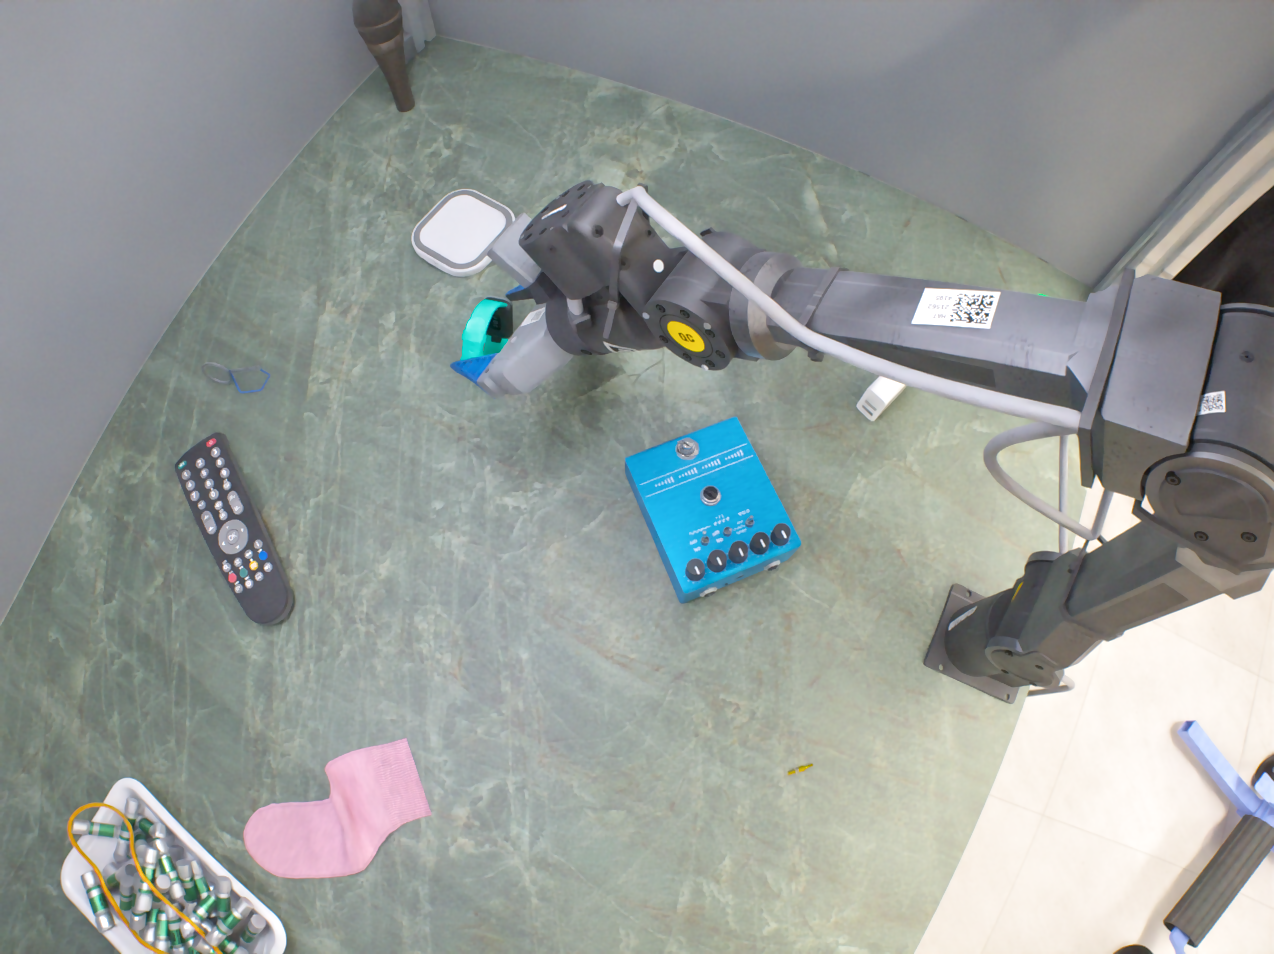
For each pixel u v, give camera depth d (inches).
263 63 25.32
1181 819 52.46
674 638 23.90
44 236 19.59
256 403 26.49
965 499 25.38
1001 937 50.03
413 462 25.75
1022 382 10.92
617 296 16.87
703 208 29.18
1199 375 8.79
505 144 30.33
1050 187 25.14
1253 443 8.03
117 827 20.44
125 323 25.11
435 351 27.11
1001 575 24.51
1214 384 8.79
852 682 23.43
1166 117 19.57
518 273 18.82
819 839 21.81
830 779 22.44
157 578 24.28
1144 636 58.02
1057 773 54.47
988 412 26.45
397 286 28.03
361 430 26.13
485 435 26.07
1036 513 25.21
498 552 24.77
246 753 22.41
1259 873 50.72
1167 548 11.92
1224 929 49.34
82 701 22.65
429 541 24.86
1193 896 46.94
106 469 25.63
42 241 19.60
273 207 29.50
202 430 26.15
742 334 14.59
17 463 22.03
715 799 22.28
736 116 30.40
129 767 21.97
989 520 25.14
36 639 23.32
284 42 25.72
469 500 25.32
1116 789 53.70
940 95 24.20
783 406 26.45
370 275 28.22
